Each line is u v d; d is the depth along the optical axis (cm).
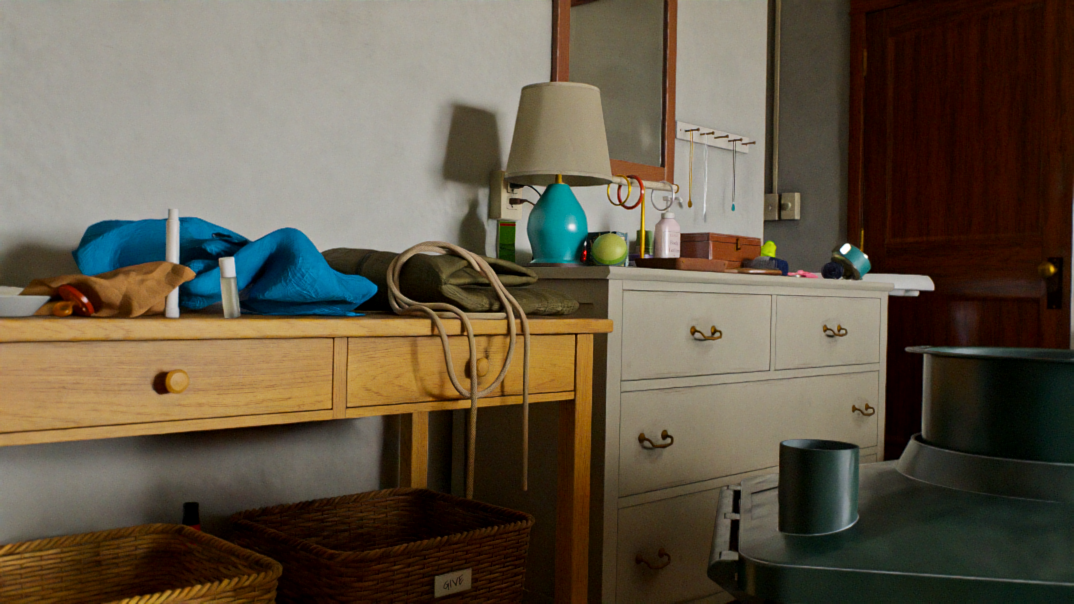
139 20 177.4
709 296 219.7
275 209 197.9
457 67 231.2
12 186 162.7
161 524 167.7
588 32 261.4
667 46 284.3
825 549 94.7
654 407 206.4
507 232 227.8
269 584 141.1
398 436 220.8
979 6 368.0
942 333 381.5
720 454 223.9
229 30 190.0
